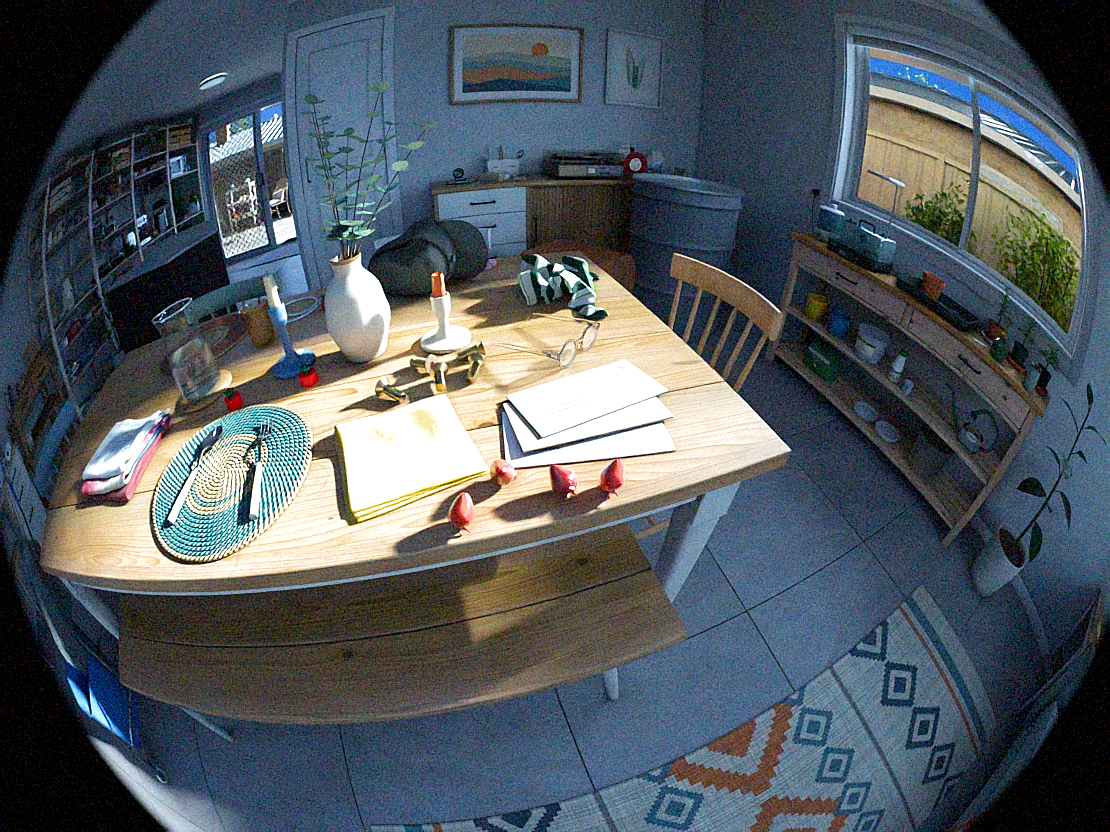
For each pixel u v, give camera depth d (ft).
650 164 8.358
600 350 2.405
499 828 1.904
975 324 3.436
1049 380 2.285
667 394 2.086
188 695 1.216
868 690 2.579
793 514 4.439
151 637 1.392
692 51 7.055
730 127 7.467
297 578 1.228
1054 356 2.141
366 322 2.079
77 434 1.520
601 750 2.527
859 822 1.348
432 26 5.383
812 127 5.446
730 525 4.354
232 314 2.927
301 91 5.260
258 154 11.419
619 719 2.748
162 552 1.100
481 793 2.166
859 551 3.932
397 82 5.984
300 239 7.241
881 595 3.423
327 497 1.484
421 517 1.450
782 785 2.035
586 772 2.370
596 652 1.950
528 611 2.136
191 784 1.006
